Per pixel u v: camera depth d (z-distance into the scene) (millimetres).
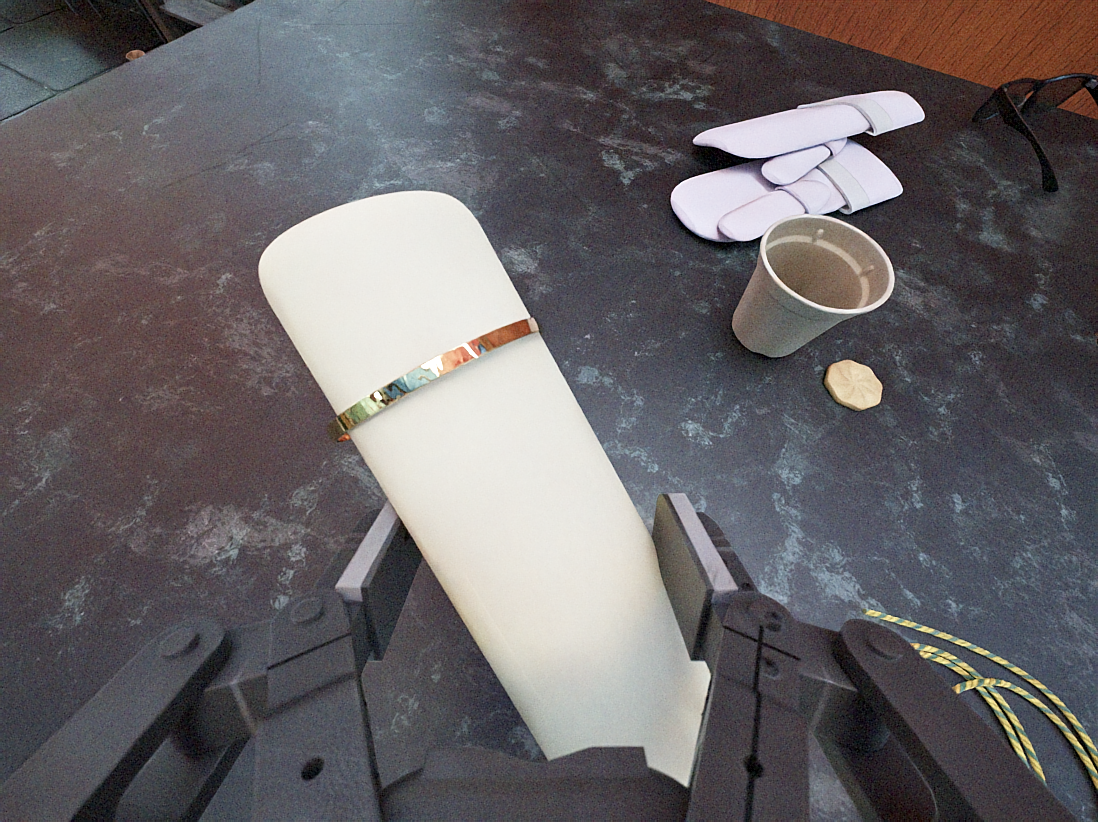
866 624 75
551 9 607
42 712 227
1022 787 53
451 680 242
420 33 561
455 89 506
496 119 483
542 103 501
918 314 380
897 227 431
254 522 275
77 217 388
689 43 581
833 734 73
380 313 88
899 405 336
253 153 438
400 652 247
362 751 50
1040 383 352
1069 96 514
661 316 366
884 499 301
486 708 236
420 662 245
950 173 475
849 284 315
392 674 242
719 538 104
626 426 318
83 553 263
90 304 346
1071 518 301
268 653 72
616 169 453
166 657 65
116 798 53
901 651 68
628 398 329
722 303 376
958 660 254
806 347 358
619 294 375
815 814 222
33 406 304
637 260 394
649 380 337
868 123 443
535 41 565
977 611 270
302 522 277
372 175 431
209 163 429
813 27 604
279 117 467
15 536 265
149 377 319
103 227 384
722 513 291
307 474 291
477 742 229
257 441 300
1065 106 544
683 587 97
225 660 70
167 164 425
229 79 495
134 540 267
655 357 347
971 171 479
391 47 542
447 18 582
